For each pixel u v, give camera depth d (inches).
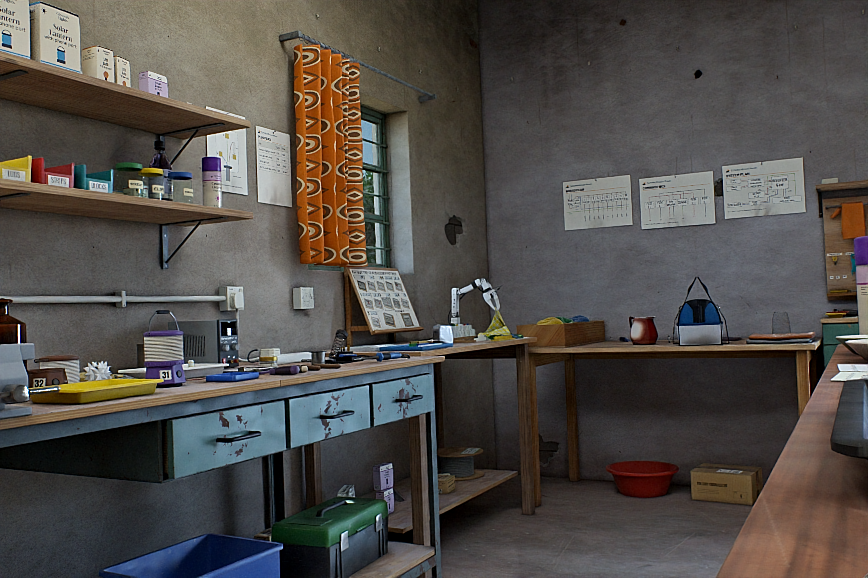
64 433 59.60
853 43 161.73
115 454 70.32
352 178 140.53
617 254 183.83
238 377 79.31
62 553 90.98
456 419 179.42
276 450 79.69
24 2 80.12
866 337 46.47
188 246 110.65
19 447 76.46
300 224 127.60
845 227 158.87
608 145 185.09
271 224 126.50
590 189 186.76
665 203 178.74
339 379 91.01
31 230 89.69
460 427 180.92
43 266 90.82
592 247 186.56
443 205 178.94
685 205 176.72
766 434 168.62
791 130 167.01
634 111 182.39
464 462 154.58
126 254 101.24
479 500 170.07
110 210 91.59
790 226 166.90
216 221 105.73
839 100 162.81
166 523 104.68
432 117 176.38
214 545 94.74
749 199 170.55
